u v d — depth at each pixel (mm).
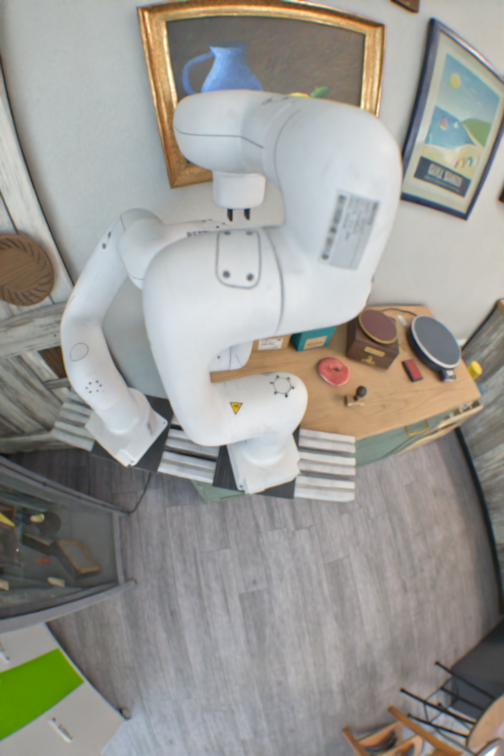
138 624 957
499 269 786
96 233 528
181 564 1154
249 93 142
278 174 128
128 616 975
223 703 718
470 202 511
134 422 514
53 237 472
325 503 1327
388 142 87
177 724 613
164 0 131
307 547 1204
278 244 149
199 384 210
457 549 1088
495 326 1050
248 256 145
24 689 340
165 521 1270
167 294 145
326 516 1289
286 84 305
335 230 123
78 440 575
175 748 496
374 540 1197
